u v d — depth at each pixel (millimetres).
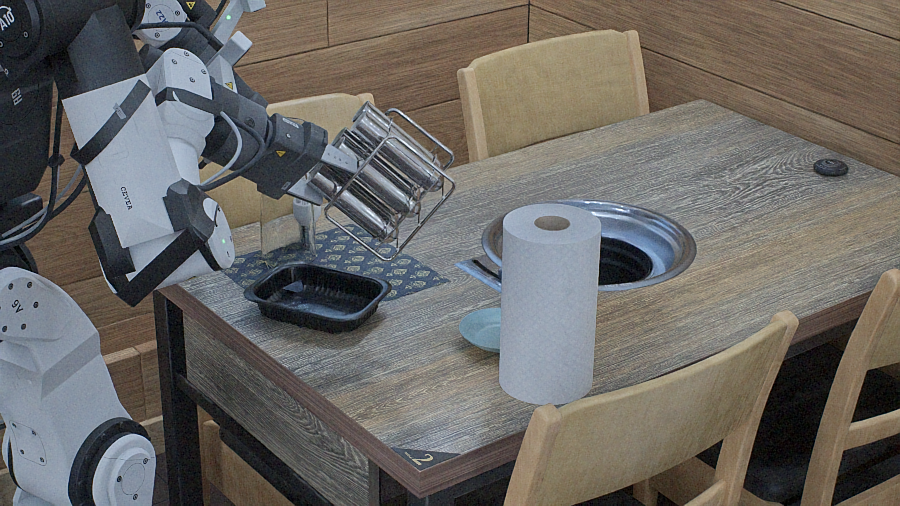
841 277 2389
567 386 2039
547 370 2023
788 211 2607
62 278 3009
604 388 2085
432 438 1971
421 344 2188
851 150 2835
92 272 3045
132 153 1614
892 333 2205
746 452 2151
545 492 1892
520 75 2968
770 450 2509
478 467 1964
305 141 1944
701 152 2837
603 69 3067
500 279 2364
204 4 2241
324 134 1953
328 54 3196
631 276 2573
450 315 2265
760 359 1994
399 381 2096
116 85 1604
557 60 3017
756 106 2997
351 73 3248
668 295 2329
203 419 2654
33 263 1916
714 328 2239
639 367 2136
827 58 2825
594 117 3072
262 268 2392
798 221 2572
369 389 2077
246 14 3046
